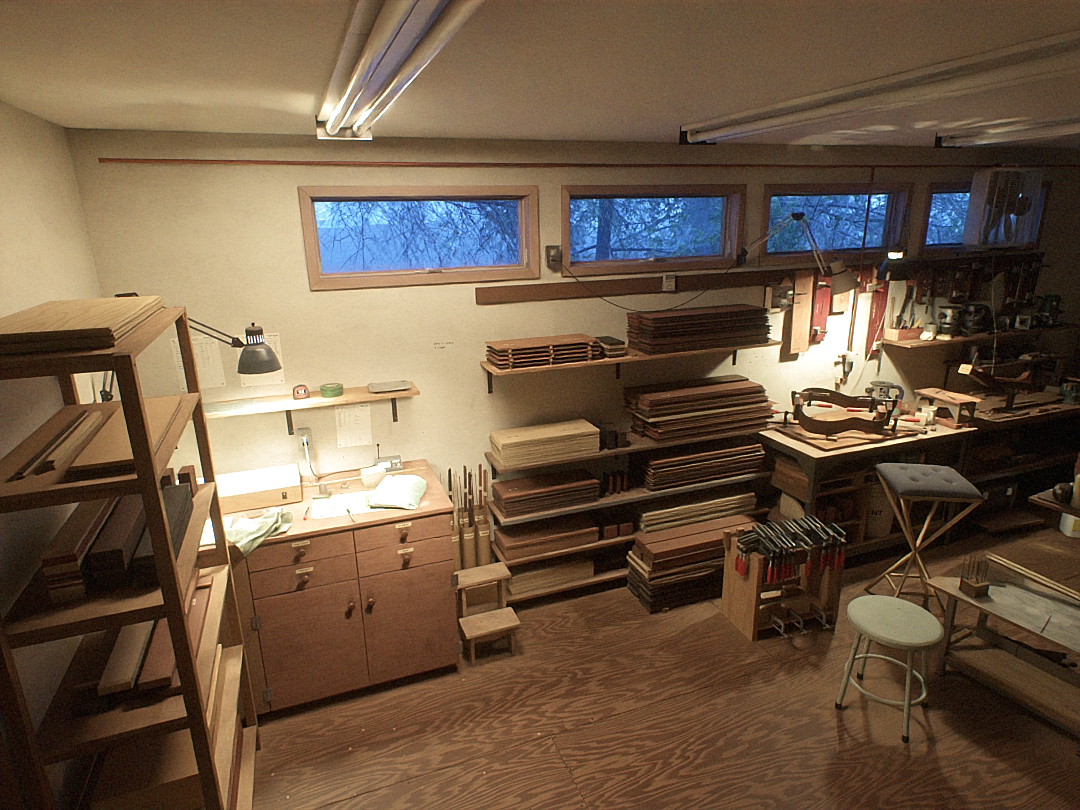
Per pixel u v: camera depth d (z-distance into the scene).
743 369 4.077
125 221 2.732
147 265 2.801
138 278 2.802
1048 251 4.772
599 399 3.766
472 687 3.065
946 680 3.057
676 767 2.604
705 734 2.764
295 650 2.814
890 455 4.159
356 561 2.827
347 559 2.789
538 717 2.875
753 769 2.589
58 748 1.632
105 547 1.682
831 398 4.137
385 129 2.761
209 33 1.317
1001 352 4.689
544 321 3.517
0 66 1.573
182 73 1.666
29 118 2.219
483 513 3.530
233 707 2.253
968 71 1.737
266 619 2.731
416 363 3.327
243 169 2.833
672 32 1.372
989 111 2.665
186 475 2.223
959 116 2.786
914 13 1.287
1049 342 5.045
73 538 1.689
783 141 3.597
